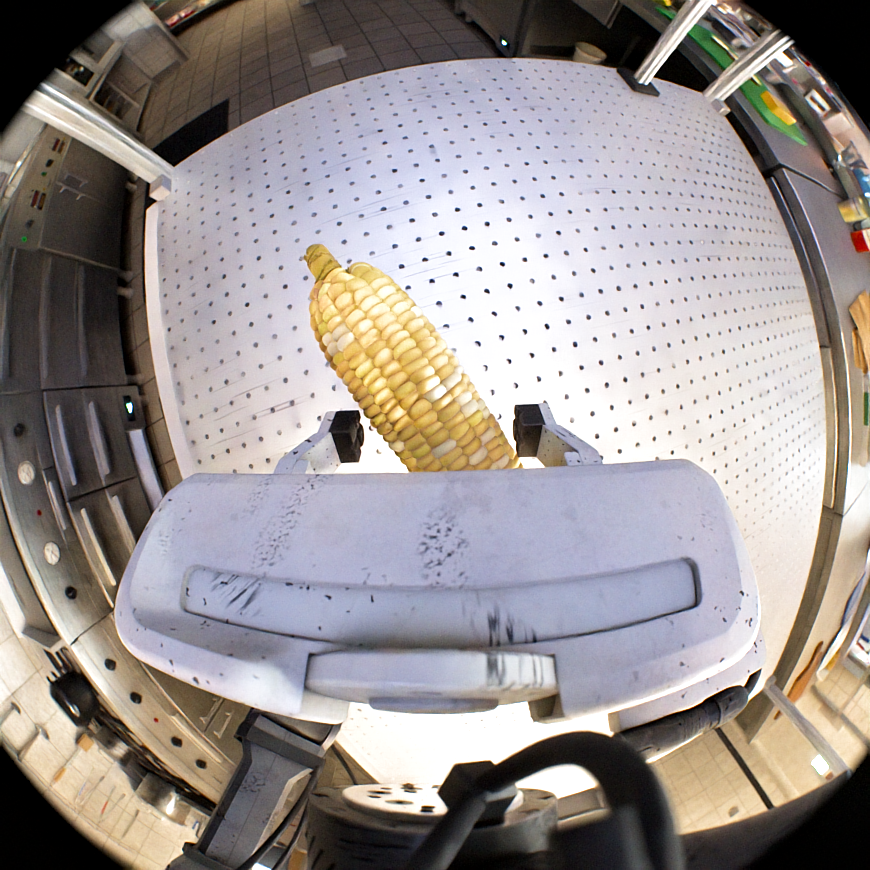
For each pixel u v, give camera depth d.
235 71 0.900
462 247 0.314
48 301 0.542
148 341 1.167
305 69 0.944
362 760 0.432
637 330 0.325
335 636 0.067
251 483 0.100
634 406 0.337
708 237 0.303
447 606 0.073
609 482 0.094
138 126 0.910
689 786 0.969
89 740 0.395
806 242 0.299
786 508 0.359
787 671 0.461
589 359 0.330
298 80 0.960
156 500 1.115
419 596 0.075
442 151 0.295
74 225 0.599
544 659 0.056
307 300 0.321
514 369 0.332
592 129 0.284
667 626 0.059
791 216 0.305
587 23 0.520
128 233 1.070
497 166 0.298
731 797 0.598
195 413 0.337
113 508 0.833
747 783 0.612
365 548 0.083
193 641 0.053
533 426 0.131
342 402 0.336
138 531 0.929
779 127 0.205
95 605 0.600
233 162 0.289
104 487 0.832
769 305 0.313
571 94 0.273
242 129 0.279
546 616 0.068
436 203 0.306
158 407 1.212
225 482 0.101
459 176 0.300
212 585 0.075
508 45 0.781
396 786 0.055
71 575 0.547
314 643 0.063
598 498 0.090
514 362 0.331
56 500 0.563
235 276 0.315
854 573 0.388
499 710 0.400
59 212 0.478
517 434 0.143
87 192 0.611
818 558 0.439
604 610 0.067
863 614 0.387
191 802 0.532
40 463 0.530
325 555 0.081
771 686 0.417
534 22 0.552
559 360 0.330
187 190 0.292
